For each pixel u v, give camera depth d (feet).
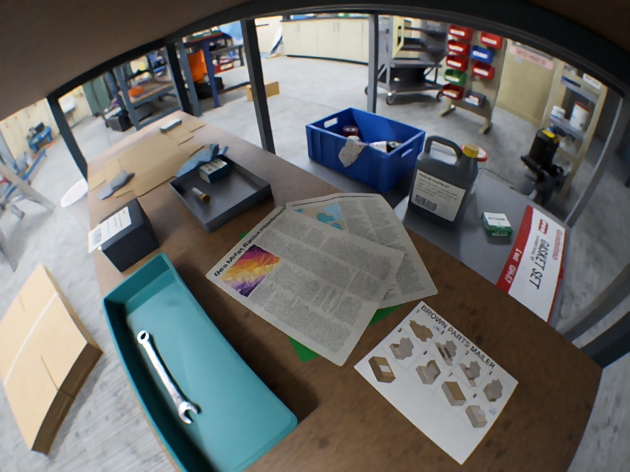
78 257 3.594
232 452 0.796
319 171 3.506
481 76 4.732
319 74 10.063
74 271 3.366
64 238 4.020
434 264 1.385
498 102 7.476
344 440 0.835
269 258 1.491
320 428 0.878
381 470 0.728
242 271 1.441
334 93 7.848
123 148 3.037
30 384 1.588
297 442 0.839
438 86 6.959
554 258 2.163
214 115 7.361
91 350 2.236
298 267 1.433
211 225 1.629
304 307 1.266
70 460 1.284
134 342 1.133
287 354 1.112
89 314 2.796
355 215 1.678
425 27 6.273
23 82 0.444
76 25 0.325
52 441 1.349
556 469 0.469
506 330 1.059
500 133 5.786
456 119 6.274
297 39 12.971
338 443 0.828
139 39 1.608
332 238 1.559
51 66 0.578
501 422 0.759
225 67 13.346
